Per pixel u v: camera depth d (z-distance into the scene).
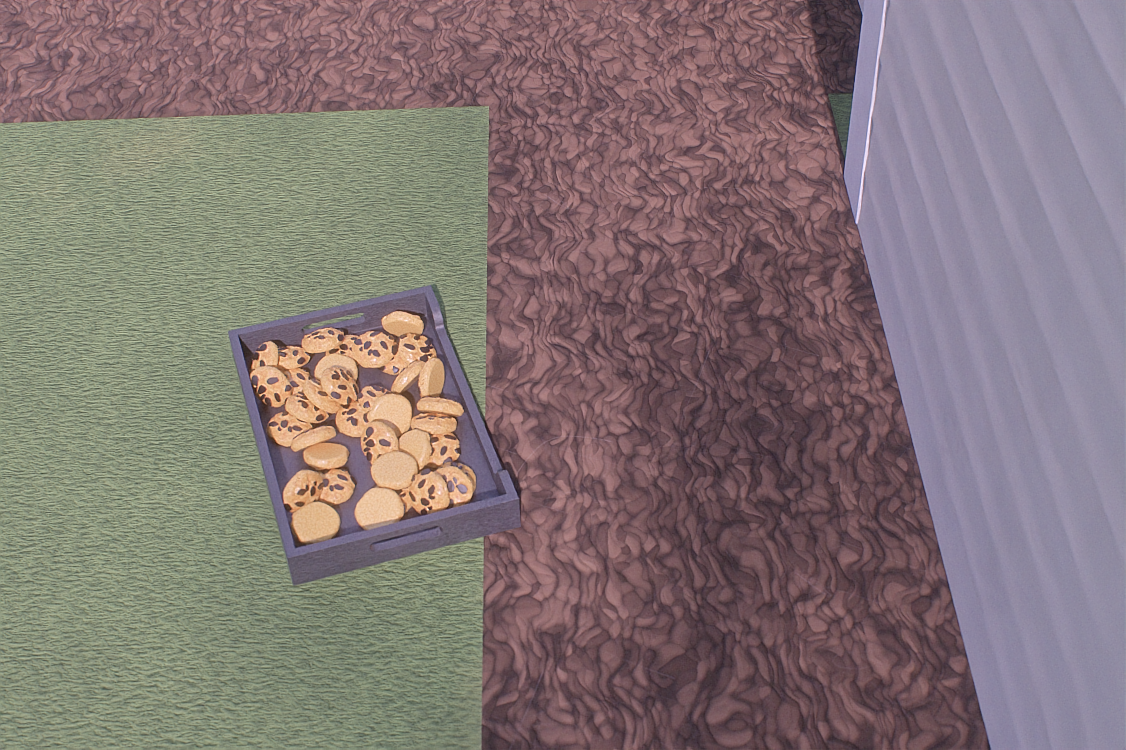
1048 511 1.797
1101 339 1.591
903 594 2.247
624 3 3.402
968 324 2.105
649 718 2.110
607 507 2.378
